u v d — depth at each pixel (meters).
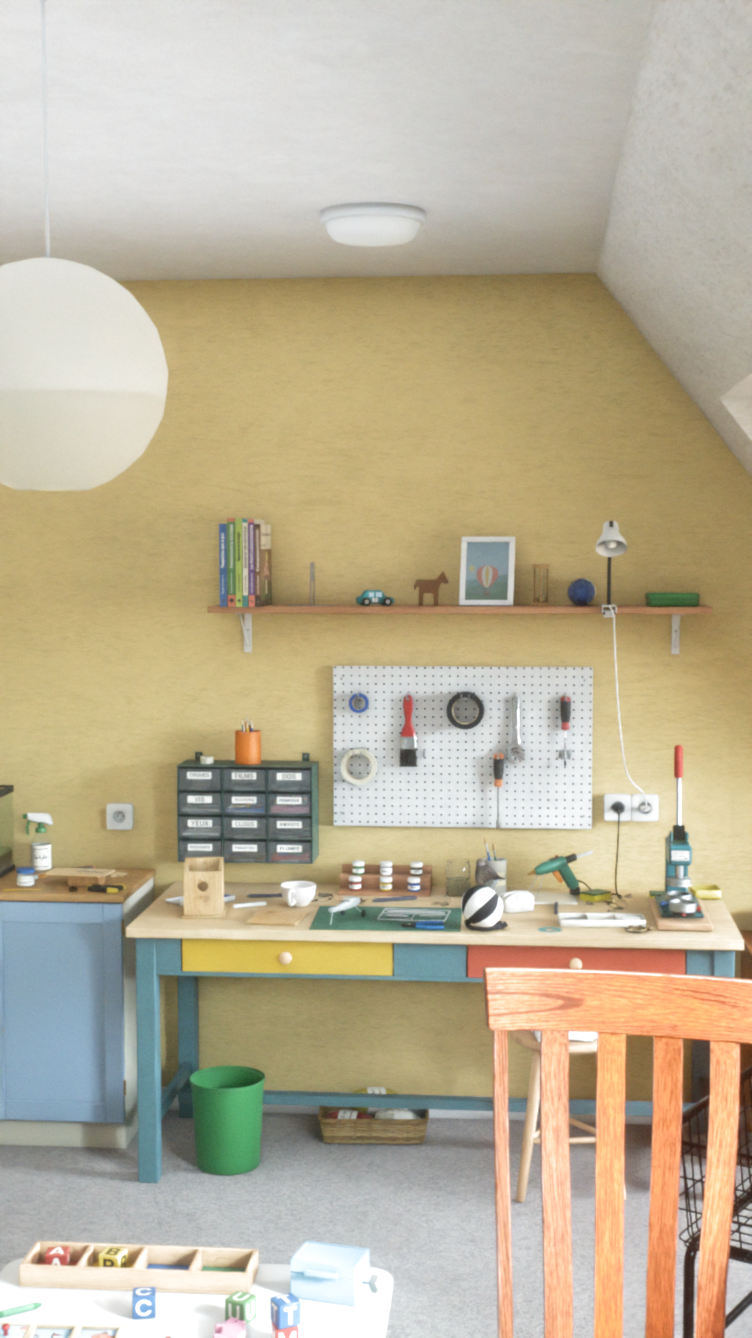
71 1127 5.124
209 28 2.697
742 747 5.204
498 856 5.305
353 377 5.228
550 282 5.147
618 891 5.237
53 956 5.041
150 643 5.357
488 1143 5.150
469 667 5.242
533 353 5.169
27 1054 5.073
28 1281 3.058
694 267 3.690
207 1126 4.885
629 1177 4.874
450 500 5.230
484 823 5.277
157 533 5.327
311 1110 5.417
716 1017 2.794
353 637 5.293
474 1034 5.357
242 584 5.103
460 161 3.636
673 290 4.122
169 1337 2.814
